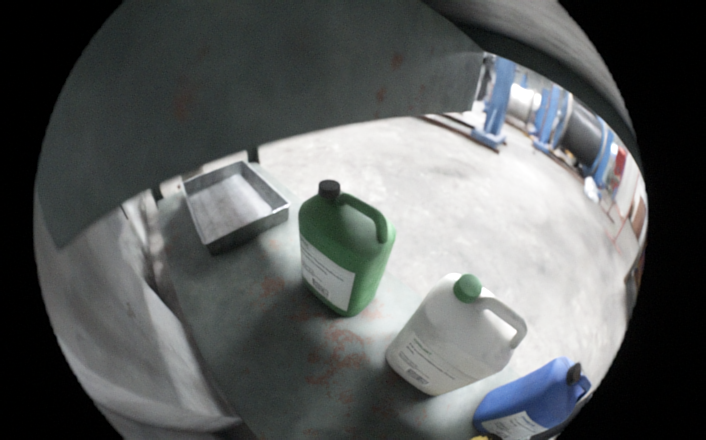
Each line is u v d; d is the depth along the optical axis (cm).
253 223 66.3
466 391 36.2
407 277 89.4
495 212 131.3
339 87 12.2
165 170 8.0
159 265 79.4
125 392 8.3
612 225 157.6
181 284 52.7
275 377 39.2
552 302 75.3
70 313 5.9
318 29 8.9
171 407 14.9
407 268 93.0
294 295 56.0
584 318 61.3
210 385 35.6
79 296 9.0
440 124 275.5
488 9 11.8
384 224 37.7
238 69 7.8
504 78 190.8
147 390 12.6
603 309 59.1
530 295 80.5
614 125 8.5
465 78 22.6
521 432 15.6
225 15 5.6
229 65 7.4
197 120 8.0
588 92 11.2
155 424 13.3
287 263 63.6
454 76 20.5
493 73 251.1
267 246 67.6
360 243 38.7
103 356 8.4
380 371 42.1
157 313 32.9
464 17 18.3
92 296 12.0
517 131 433.7
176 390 19.8
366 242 39.0
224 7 5.3
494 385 35.8
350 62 11.5
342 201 41.5
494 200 143.1
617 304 53.3
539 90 1431.9
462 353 24.8
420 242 105.3
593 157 207.0
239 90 8.5
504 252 102.9
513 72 189.9
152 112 6.2
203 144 8.8
